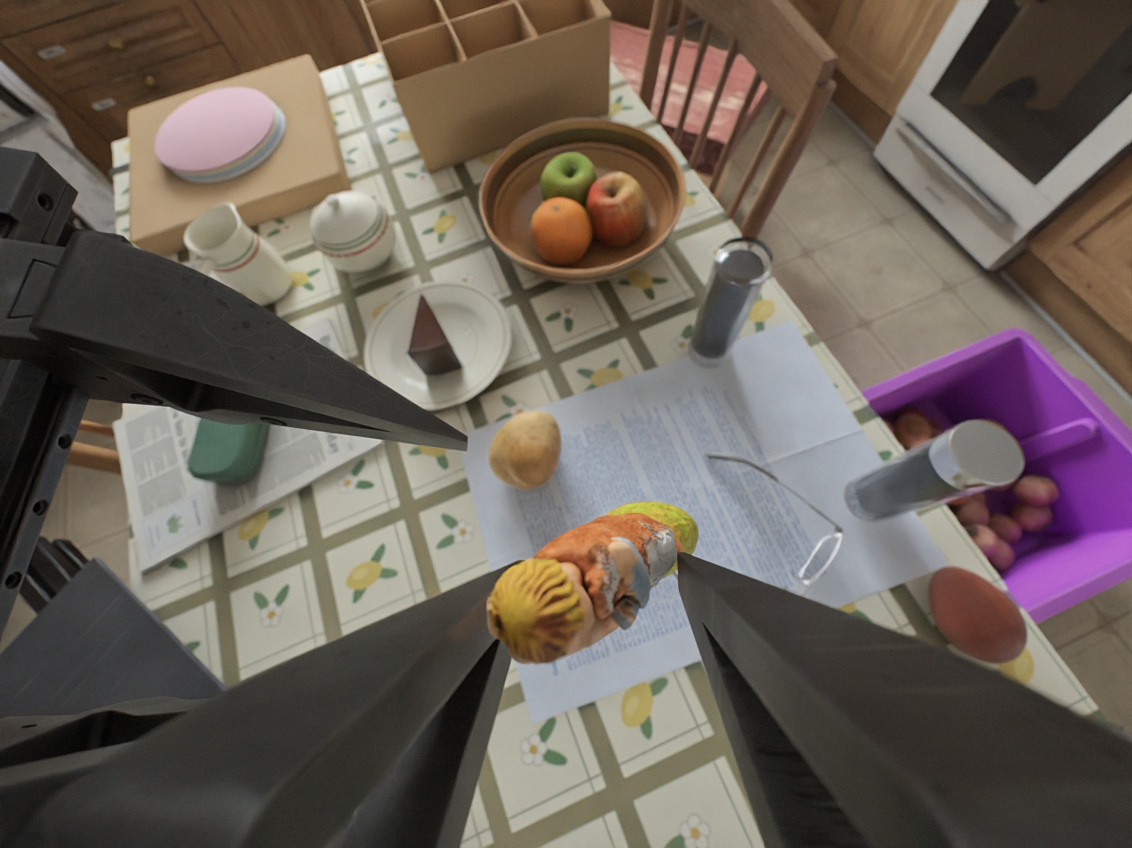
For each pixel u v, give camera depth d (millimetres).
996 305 1367
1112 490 944
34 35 1242
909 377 980
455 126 633
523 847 383
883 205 1534
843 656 52
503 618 63
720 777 391
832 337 1368
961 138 1273
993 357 1066
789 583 440
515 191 612
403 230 646
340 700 50
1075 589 812
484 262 611
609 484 488
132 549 501
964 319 1358
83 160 1257
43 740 85
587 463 499
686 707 409
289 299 613
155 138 702
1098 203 1086
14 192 89
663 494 480
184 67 1413
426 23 679
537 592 63
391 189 677
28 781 63
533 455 442
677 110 1160
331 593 470
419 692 59
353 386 99
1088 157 1047
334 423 111
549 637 61
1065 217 1154
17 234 90
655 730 405
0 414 98
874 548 446
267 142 665
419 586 465
